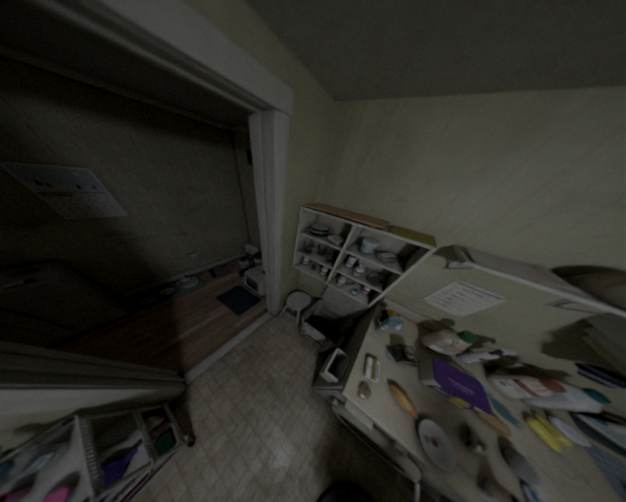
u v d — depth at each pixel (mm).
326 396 931
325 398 1009
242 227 2099
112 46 489
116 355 1084
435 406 566
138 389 643
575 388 548
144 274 1493
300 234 887
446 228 592
